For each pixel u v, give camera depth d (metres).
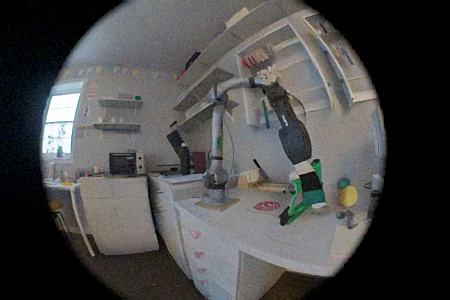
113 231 0.712
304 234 0.187
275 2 0.365
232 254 0.264
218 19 0.859
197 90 1.302
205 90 1.316
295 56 0.572
